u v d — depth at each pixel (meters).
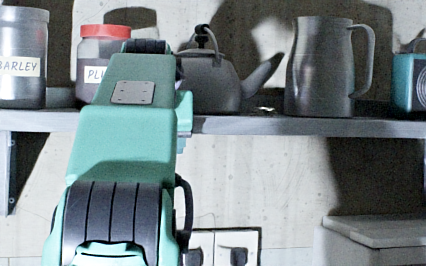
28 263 1.134
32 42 0.970
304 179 1.284
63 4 1.123
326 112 1.097
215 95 1.027
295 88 1.118
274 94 1.252
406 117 1.192
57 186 1.141
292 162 1.273
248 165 1.246
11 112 0.896
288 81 1.137
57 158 1.138
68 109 1.064
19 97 0.964
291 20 1.253
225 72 1.044
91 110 0.498
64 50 1.129
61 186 1.143
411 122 1.091
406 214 1.281
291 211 1.280
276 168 1.264
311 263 1.301
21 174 1.121
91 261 0.381
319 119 1.039
